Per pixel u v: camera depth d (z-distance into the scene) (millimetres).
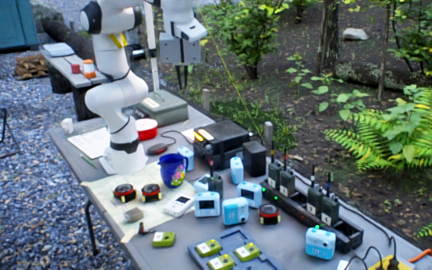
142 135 2078
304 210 1484
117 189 1599
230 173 1809
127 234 1430
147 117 2248
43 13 7845
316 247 1317
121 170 1790
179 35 1233
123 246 1403
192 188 1696
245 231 1419
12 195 2952
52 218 2720
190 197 1598
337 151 3542
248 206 1588
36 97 4742
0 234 2577
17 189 3026
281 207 1571
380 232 1454
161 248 1370
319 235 1306
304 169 2761
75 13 9946
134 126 1769
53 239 2522
